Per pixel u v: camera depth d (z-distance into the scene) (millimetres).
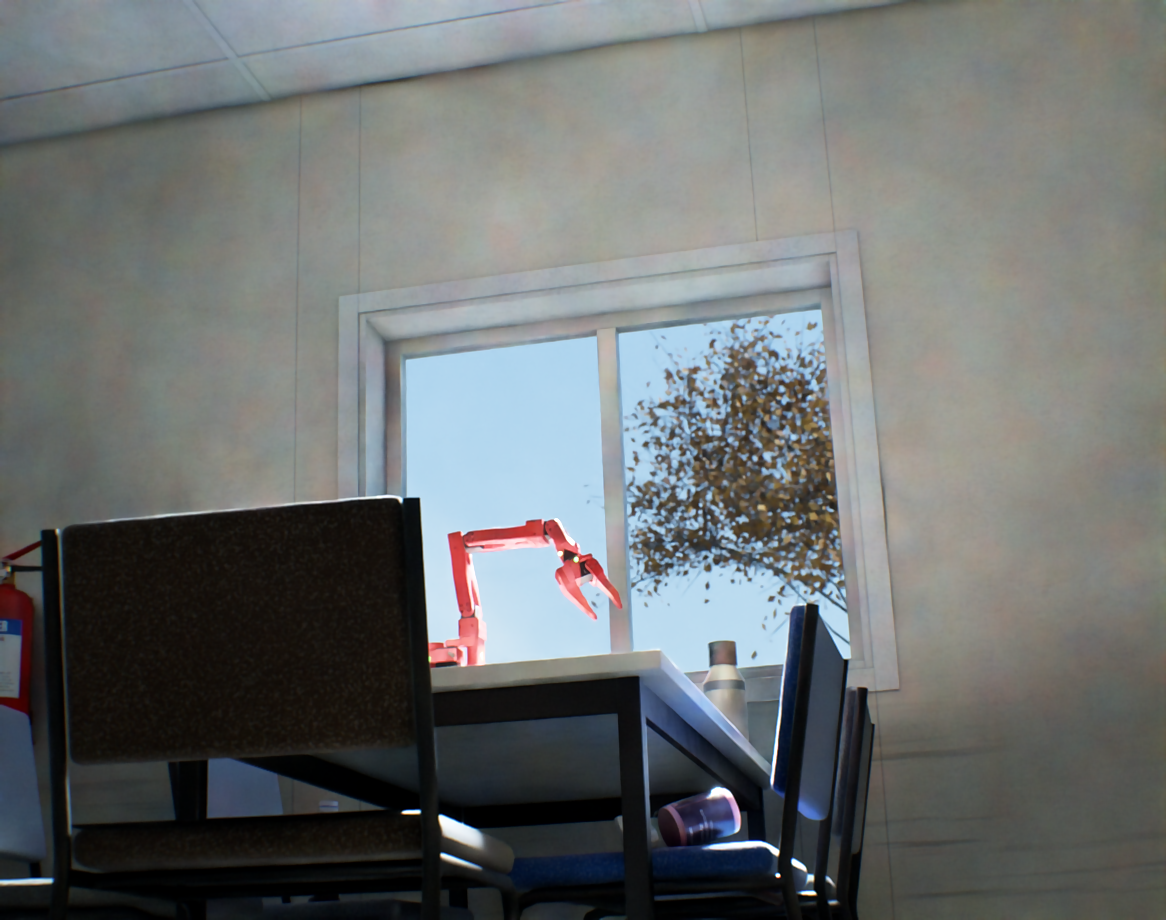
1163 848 3693
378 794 3426
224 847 1990
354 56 4557
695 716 2856
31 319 4723
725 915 3196
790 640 2595
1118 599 3867
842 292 4214
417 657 1950
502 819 3907
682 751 2888
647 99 4491
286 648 1978
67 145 4865
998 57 4308
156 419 4544
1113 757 3772
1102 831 3733
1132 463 3947
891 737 3893
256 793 3808
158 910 2778
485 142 4561
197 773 2598
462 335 4591
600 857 2554
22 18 4293
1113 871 3703
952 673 3903
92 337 4661
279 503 4395
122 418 4568
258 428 4469
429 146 4595
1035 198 4180
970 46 4333
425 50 4546
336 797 4141
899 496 4047
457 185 4543
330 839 1971
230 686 1984
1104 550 3905
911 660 3932
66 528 2043
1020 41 4307
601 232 4411
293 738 1965
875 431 4097
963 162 4248
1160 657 3810
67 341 4676
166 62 4536
